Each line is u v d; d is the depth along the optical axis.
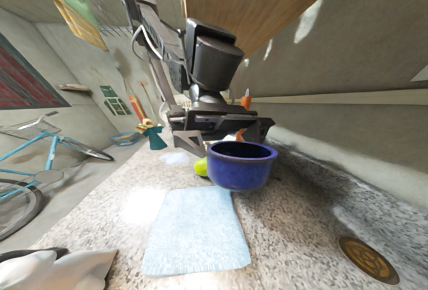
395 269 0.109
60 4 0.898
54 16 1.279
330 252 0.125
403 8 0.112
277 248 0.130
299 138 0.251
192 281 0.108
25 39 1.277
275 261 0.119
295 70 0.236
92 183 1.195
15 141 1.101
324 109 0.194
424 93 0.104
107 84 1.842
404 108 0.120
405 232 0.121
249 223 0.157
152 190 0.221
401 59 0.117
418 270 0.110
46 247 0.137
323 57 0.184
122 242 0.140
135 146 2.179
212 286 0.105
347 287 0.102
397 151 0.128
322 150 0.207
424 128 0.111
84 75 1.764
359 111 0.153
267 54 0.311
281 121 0.297
